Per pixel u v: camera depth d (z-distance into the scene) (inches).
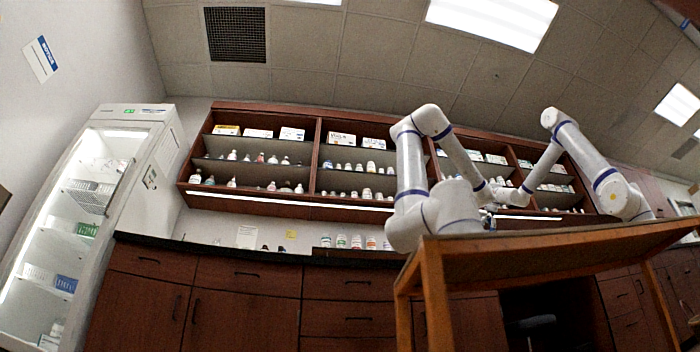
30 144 37.63
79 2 42.16
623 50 78.75
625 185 34.41
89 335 28.71
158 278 37.64
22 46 30.54
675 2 8.27
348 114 87.65
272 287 41.11
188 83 95.69
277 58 90.92
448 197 35.43
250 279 41.17
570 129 48.31
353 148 81.69
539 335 63.73
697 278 55.67
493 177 93.70
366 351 37.44
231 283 40.12
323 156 84.21
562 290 60.72
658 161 134.73
